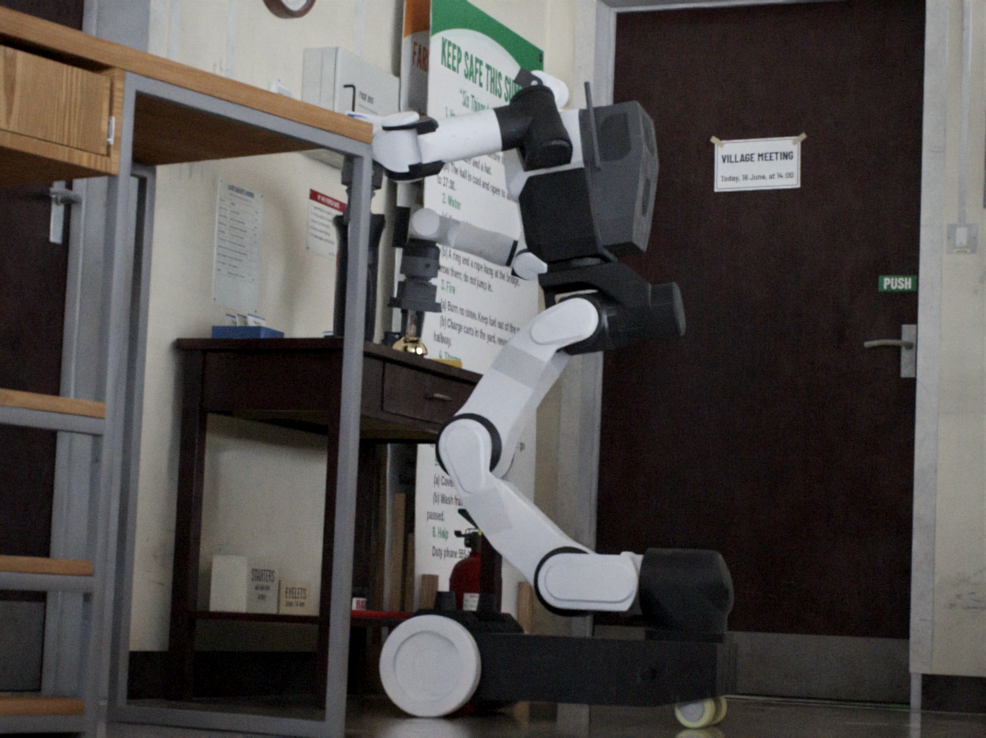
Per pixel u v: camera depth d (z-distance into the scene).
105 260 3.343
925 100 6.651
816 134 6.933
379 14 6.013
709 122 7.064
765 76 7.013
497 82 6.453
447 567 6.081
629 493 7.032
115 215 3.341
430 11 6.223
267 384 4.966
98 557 3.294
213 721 3.861
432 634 4.685
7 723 3.148
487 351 6.351
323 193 5.720
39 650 4.864
